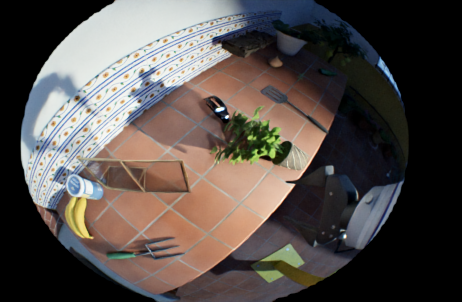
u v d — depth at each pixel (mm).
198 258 416
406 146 1065
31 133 226
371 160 1497
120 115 524
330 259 1004
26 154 216
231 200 501
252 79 705
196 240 444
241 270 1049
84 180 401
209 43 580
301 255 1089
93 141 488
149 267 384
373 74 1122
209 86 678
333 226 174
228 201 500
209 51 625
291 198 1337
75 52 225
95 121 443
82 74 301
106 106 443
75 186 367
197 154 558
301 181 289
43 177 322
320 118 638
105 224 439
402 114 947
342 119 1711
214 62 720
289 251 1111
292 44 712
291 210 1292
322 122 630
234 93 666
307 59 821
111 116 491
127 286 353
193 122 606
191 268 396
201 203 495
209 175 532
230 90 672
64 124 337
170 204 489
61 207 433
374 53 775
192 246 434
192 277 378
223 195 507
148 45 391
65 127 347
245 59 767
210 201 498
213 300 822
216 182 523
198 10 393
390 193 85
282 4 619
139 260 393
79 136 418
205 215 480
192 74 673
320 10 844
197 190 511
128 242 421
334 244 1099
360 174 1424
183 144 571
